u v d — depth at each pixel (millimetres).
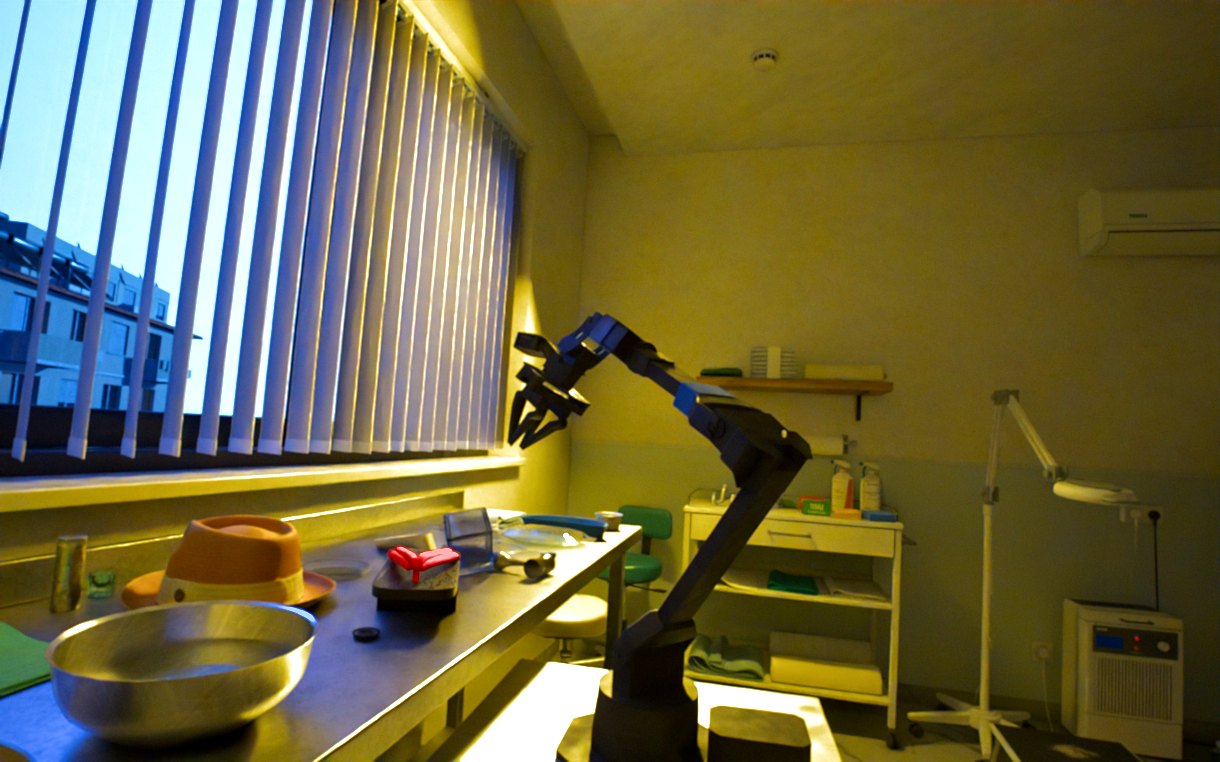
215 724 453
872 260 2944
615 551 1476
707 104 2764
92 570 852
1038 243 2750
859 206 2987
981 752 2246
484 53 2112
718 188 3191
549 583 1076
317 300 1427
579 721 768
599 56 2453
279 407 1326
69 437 958
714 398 664
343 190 1553
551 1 2334
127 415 1044
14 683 537
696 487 3057
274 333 1366
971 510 2711
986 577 2349
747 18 2167
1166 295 2587
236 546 795
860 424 2881
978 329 2783
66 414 1019
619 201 3333
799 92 2614
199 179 1155
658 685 711
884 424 2852
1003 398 2296
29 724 480
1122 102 2485
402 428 1782
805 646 2691
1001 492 2685
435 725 1927
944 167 2897
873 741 2311
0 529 776
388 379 1729
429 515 1778
